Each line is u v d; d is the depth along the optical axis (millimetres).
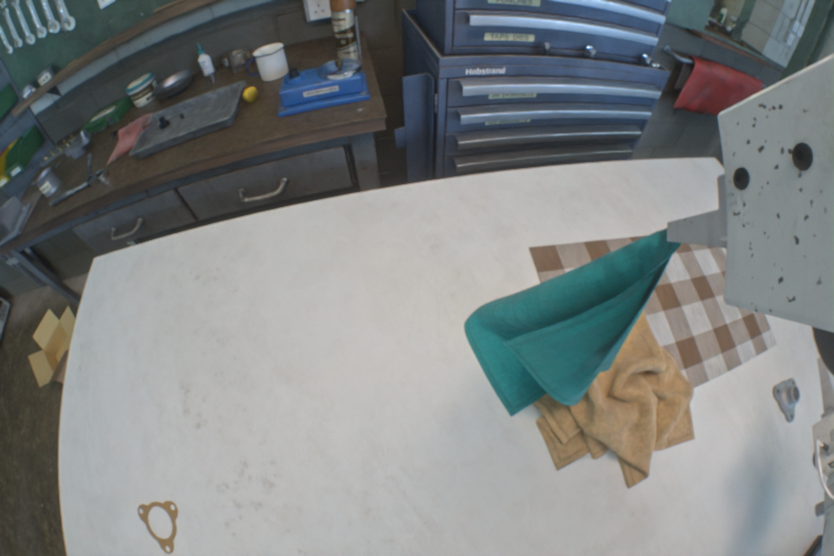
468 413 399
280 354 444
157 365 423
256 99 683
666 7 562
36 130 666
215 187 668
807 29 981
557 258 525
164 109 664
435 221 575
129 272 525
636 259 209
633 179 644
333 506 331
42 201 558
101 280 514
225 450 361
